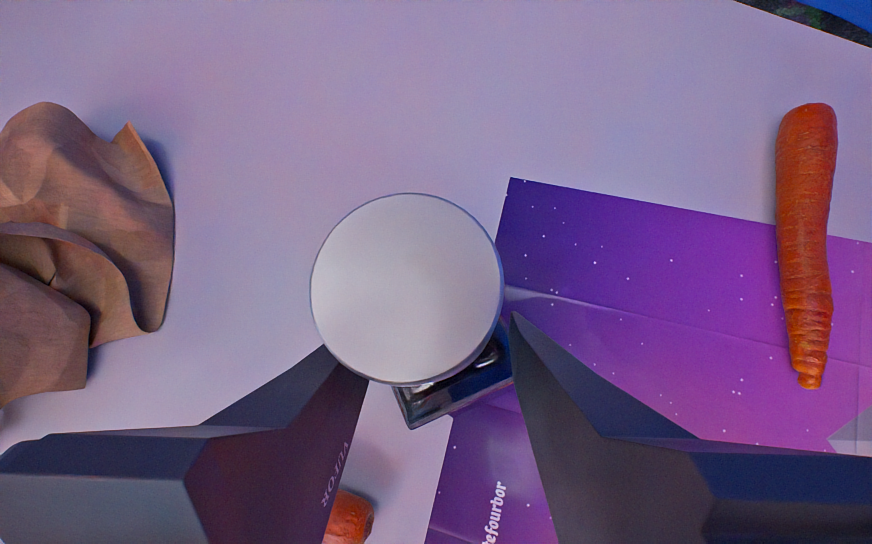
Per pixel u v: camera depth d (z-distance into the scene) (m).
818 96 0.264
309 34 0.326
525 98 0.289
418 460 0.240
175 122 0.320
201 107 0.321
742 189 0.256
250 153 0.305
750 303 0.239
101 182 0.269
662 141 0.270
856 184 0.248
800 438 0.220
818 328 0.215
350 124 0.301
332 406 0.092
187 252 0.291
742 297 0.240
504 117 0.288
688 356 0.236
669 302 0.244
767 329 0.234
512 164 0.278
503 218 0.269
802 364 0.217
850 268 0.237
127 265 0.281
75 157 0.268
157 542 0.052
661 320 0.242
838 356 0.227
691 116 0.271
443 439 0.241
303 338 0.266
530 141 0.281
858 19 0.270
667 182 0.263
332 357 0.096
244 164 0.304
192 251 0.291
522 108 0.288
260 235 0.288
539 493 0.228
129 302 0.263
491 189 0.276
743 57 0.277
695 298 0.243
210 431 0.061
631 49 0.289
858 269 0.236
